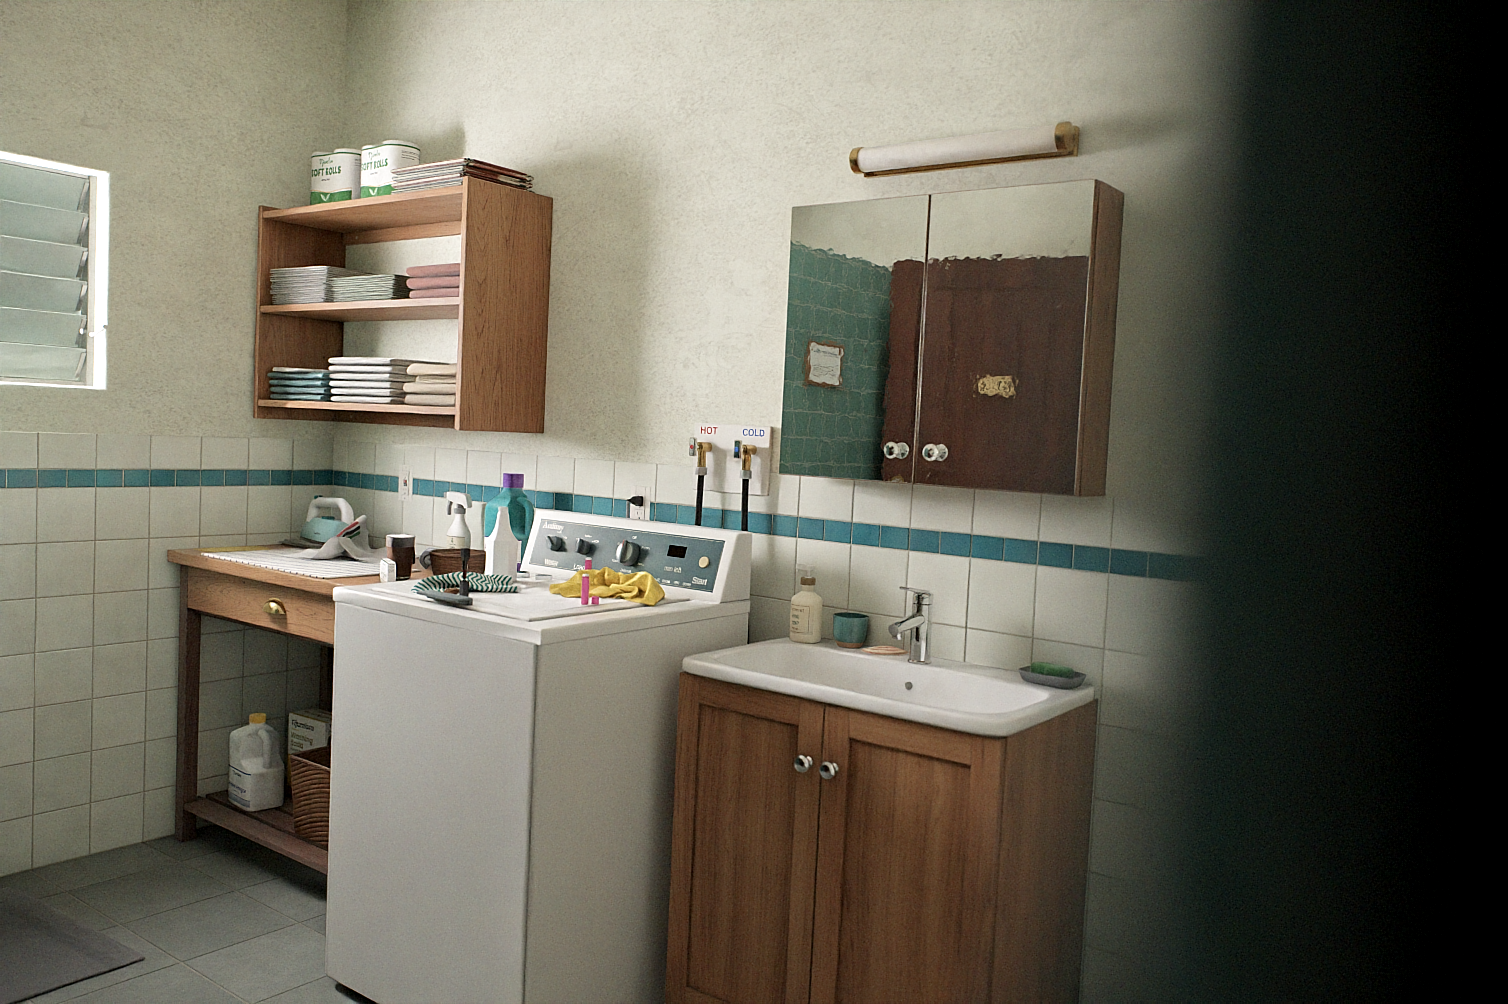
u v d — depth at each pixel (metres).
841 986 2.220
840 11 2.711
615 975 2.480
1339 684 0.084
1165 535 0.067
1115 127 2.329
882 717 2.148
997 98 2.480
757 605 2.874
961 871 2.065
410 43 3.660
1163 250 0.068
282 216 3.586
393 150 3.456
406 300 3.212
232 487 3.657
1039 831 2.168
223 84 3.548
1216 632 0.070
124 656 3.430
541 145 3.314
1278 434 0.074
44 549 3.236
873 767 2.171
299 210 3.514
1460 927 0.204
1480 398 0.190
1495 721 0.211
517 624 2.282
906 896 2.133
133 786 3.478
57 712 3.293
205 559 3.360
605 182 3.167
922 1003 2.116
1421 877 0.104
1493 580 0.205
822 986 2.237
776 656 2.640
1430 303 0.097
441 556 3.065
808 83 2.767
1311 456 0.078
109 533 3.371
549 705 2.271
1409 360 0.092
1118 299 0.070
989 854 2.024
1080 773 0.071
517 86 3.370
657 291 3.061
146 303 3.413
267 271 3.661
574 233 3.240
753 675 2.311
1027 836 2.125
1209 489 0.068
